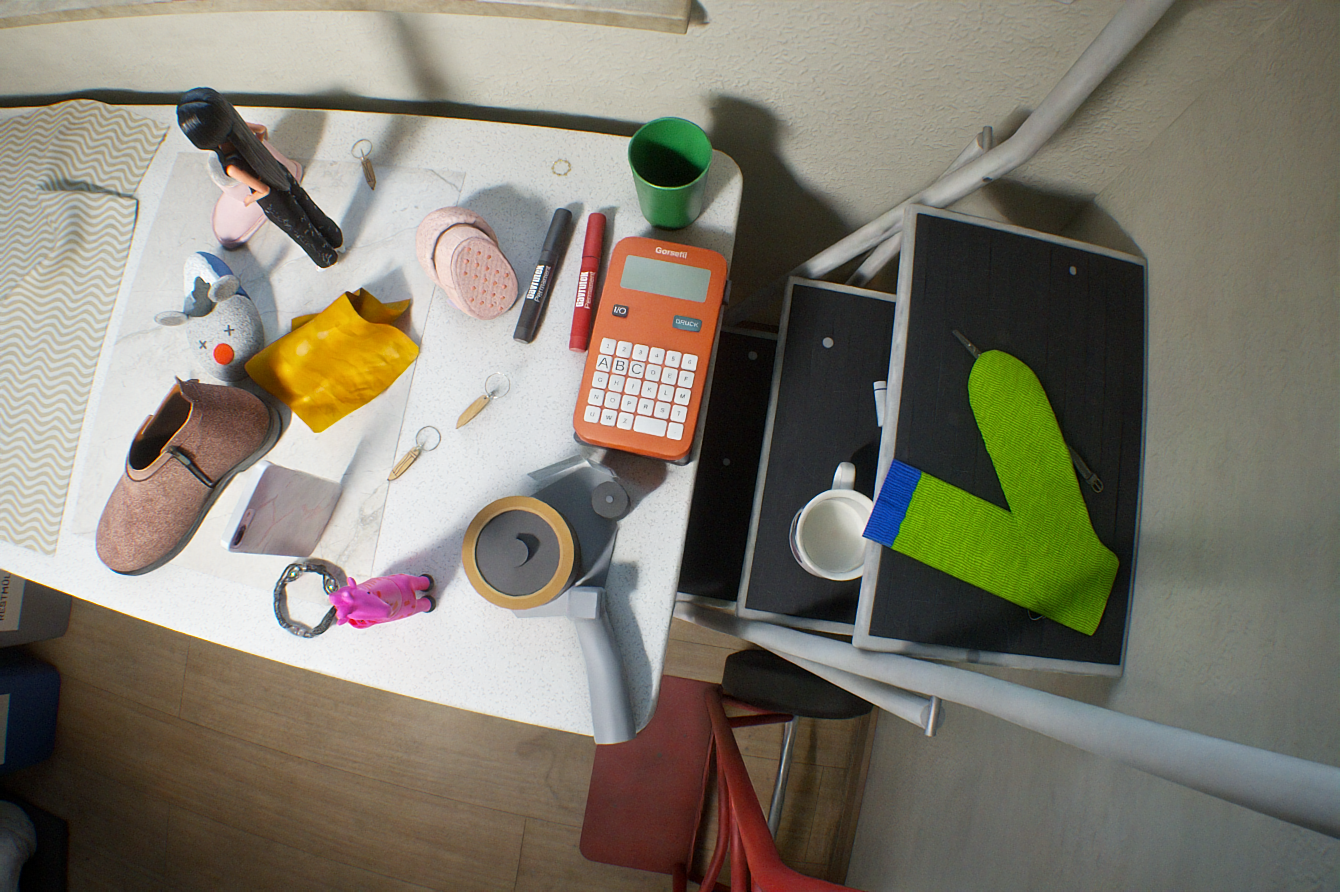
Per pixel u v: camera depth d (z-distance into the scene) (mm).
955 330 653
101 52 791
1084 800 615
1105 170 747
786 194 965
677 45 705
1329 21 404
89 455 752
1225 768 244
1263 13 467
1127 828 536
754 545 853
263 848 1361
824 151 847
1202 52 534
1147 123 650
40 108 841
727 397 1108
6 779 1379
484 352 764
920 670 557
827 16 625
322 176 803
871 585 623
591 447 745
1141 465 637
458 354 764
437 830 1369
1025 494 627
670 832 1360
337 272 782
